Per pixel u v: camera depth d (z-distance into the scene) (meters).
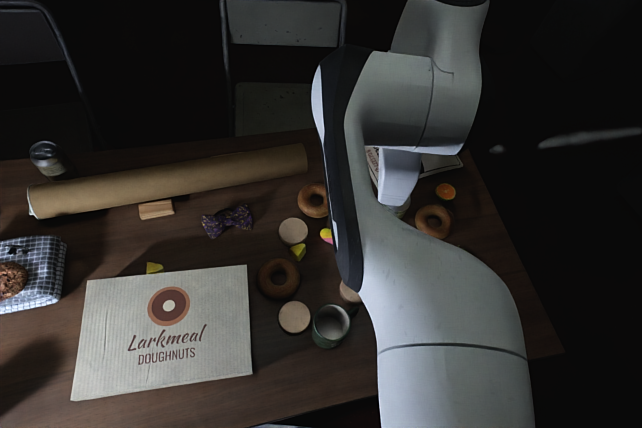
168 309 0.972
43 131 1.581
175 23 2.523
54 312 1.016
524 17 2.839
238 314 0.981
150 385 0.900
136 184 1.097
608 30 2.290
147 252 1.101
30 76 2.245
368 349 1.040
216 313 0.977
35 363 0.965
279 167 1.176
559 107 2.502
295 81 2.414
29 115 1.606
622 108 2.537
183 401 0.954
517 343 0.319
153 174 1.109
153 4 2.574
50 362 0.968
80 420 0.924
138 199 1.116
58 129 1.591
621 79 2.644
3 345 0.978
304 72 2.451
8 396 0.936
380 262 0.347
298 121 1.717
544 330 1.106
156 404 0.947
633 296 1.999
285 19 1.604
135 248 1.103
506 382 0.298
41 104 2.174
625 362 1.857
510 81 2.565
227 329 0.964
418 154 0.603
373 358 1.032
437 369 0.300
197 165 1.134
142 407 0.942
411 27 0.468
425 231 1.172
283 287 1.056
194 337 0.949
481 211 1.252
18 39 1.455
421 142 0.453
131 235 1.118
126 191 1.094
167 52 2.416
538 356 1.074
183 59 2.405
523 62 2.648
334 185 0.392
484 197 1.275
